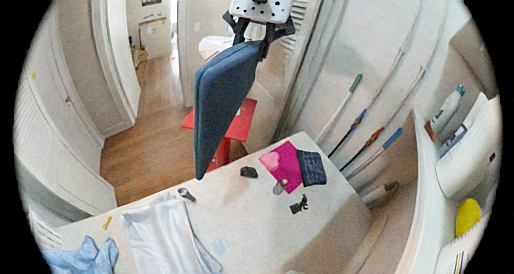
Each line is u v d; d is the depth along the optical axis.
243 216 0.458
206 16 1.240
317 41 0.637
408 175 0.457
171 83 2.409
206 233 0.391
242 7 0.169
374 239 0.356
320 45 0.667
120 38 1.017
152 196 0.418
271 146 0.689
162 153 1.465
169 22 2.754
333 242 0.421
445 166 0.082
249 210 0.476
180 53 1.404
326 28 0.585
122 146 1.353
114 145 1.317
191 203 0.447
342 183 0.615
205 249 0.353
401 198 0.427
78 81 0.623
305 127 1.066
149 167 1.311
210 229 0.404
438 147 0.201
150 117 1.769
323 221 0.481
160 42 3.054
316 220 0.482
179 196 0.451
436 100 0.258
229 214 0.453
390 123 0.518
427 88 0.287
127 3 1.474
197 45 1.473
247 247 0.386
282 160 0.646
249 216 0.462
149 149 1.449
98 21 0.433
